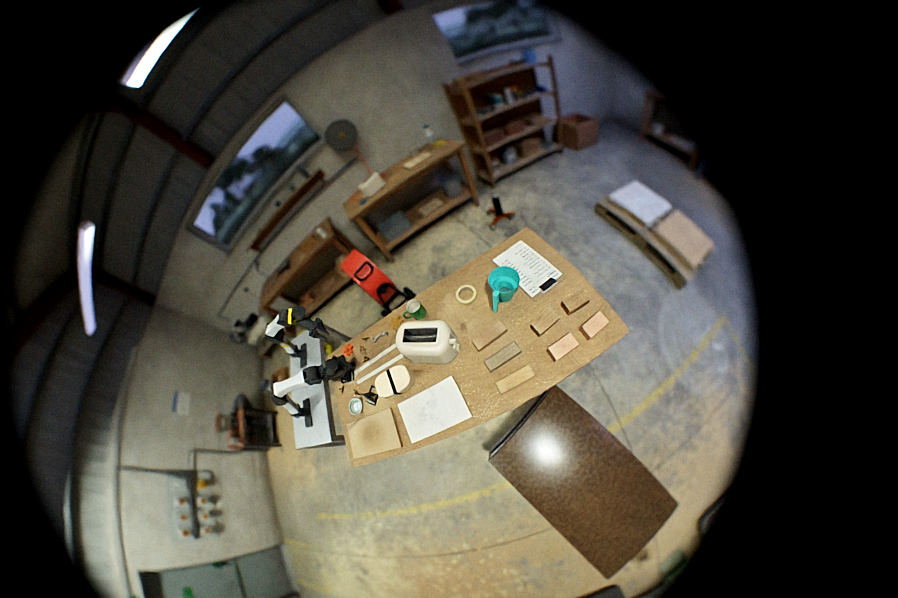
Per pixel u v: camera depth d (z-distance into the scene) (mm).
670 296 652
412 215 2358
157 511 1031
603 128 1048
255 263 2420
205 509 1524
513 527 972
